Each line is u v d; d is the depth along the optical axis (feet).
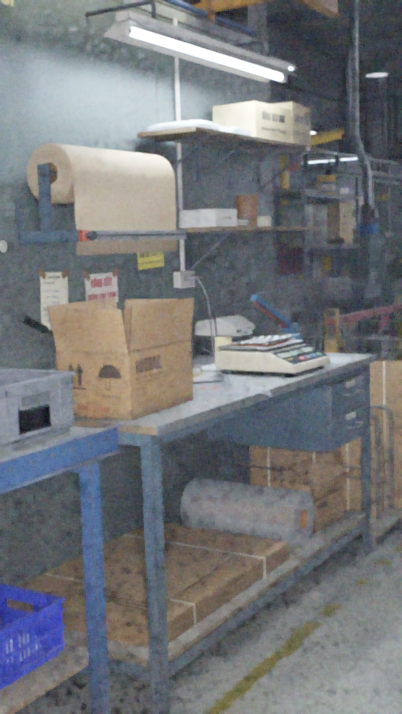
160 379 8.983
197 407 9.141
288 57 55.320
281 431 12.109
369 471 13.002
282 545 11.146
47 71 10.657
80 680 9.510
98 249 10.381
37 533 10.775
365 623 10.698
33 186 10.259
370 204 36.012
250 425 12.342
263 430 12.248
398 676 9.381
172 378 9.190
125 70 11.941
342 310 18.965
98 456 8.098
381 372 14.352
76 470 7.978
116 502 12.086
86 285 11.387
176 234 11.581
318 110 59.154
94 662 8.103
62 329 8.759
